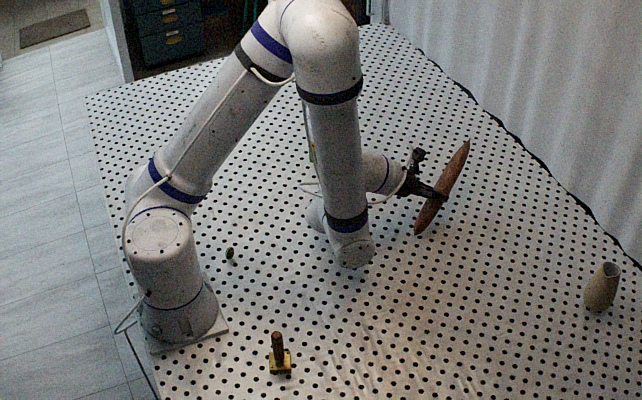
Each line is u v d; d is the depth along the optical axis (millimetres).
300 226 1736
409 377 1379
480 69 2085
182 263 1306
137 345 2425
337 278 1599
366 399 1340
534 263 1617
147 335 1452
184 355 1429
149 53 3805
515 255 1640
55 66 4079
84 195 3087
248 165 1928
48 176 3205
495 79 2019
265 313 1521
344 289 1572
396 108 2136
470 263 1625
